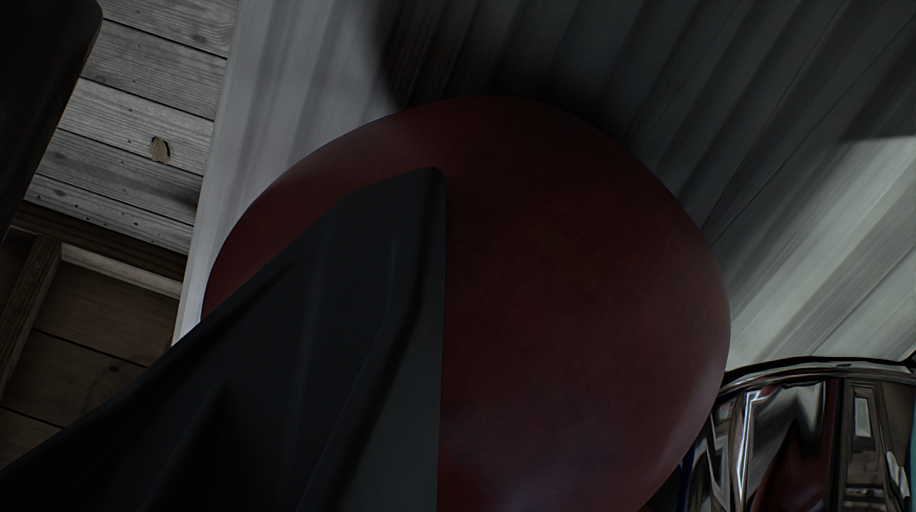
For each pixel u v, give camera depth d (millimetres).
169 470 137
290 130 221
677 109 199
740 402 248
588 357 172
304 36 202
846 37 181
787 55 185
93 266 1942
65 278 1935
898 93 186
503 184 173
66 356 1877
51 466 149
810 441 234
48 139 1038
